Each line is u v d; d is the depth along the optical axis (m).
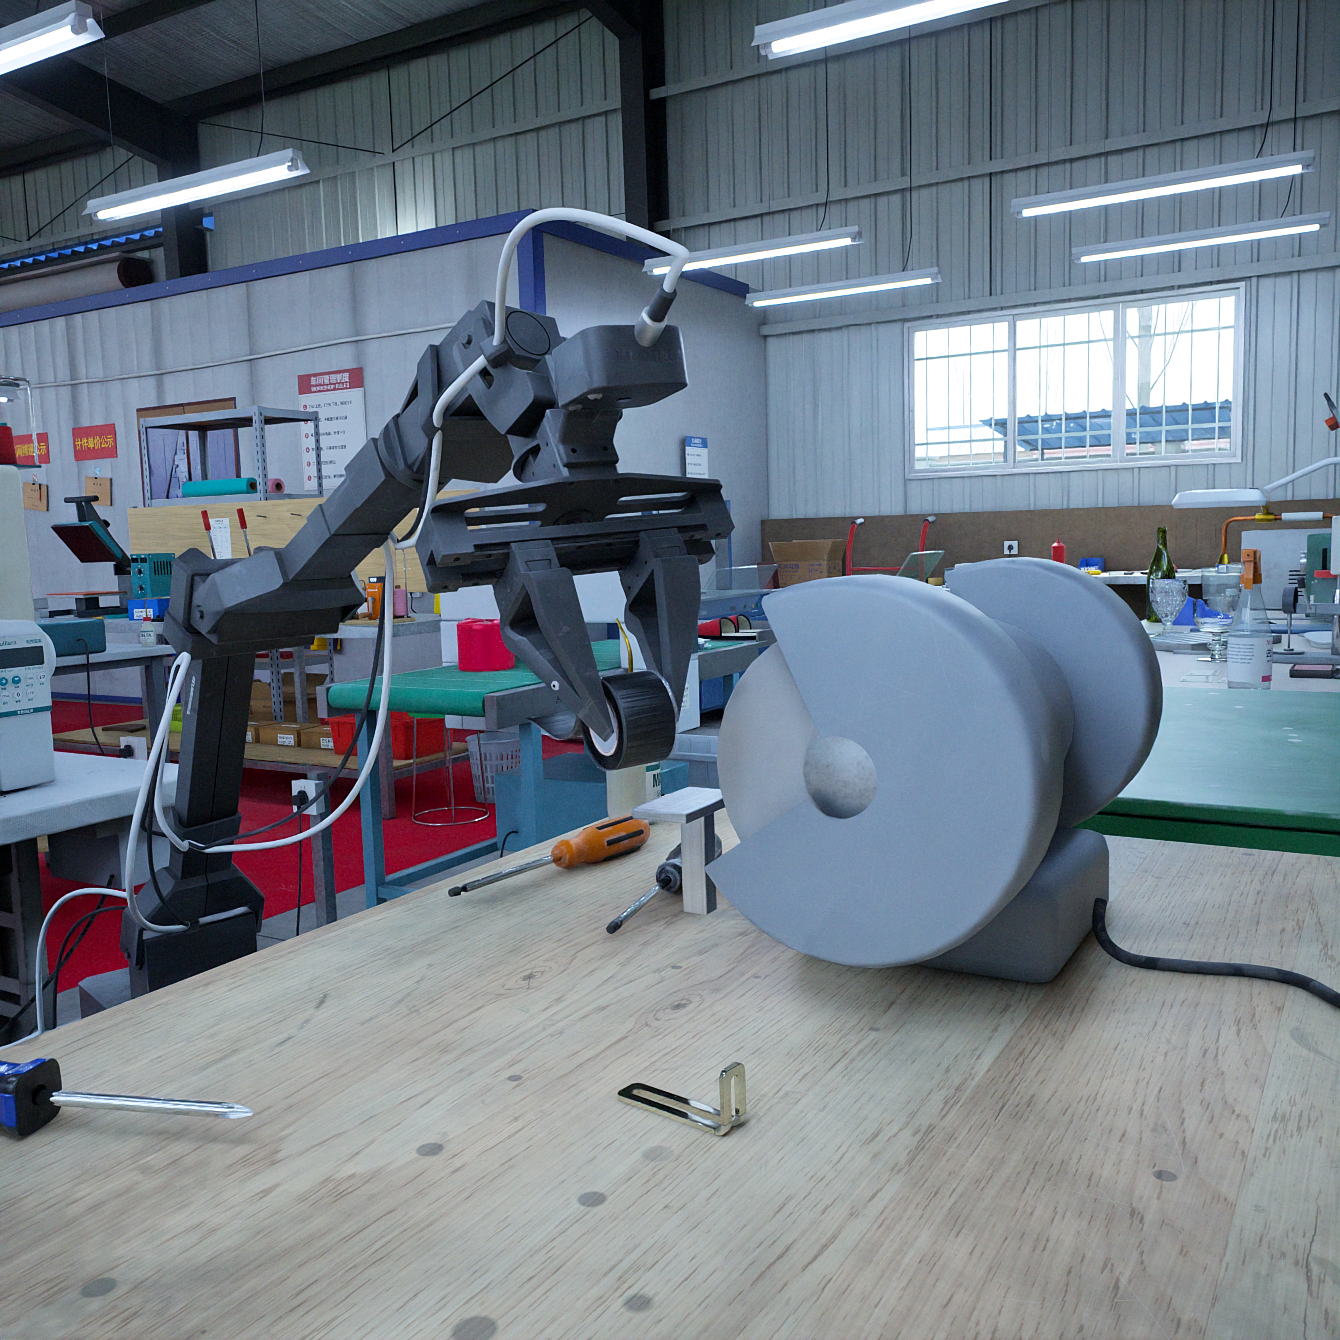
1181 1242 0.417
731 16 9.159
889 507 8.953
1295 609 2.594
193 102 11.784
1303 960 0.678
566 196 10.057
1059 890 0.651
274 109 11.577
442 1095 0.544
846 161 8.834
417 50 10.535
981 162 8.261
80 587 9.178
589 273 7.285
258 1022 0.634
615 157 9.786
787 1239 0.425
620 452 7.630
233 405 8.122
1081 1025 0.599
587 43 9.802
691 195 9.485
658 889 0.799
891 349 8.817
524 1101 0.535
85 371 8.873
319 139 11.337
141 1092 0.557
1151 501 8.046
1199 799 1.021
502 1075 0.562
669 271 0.481
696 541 0.626
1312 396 7.516
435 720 5.274
